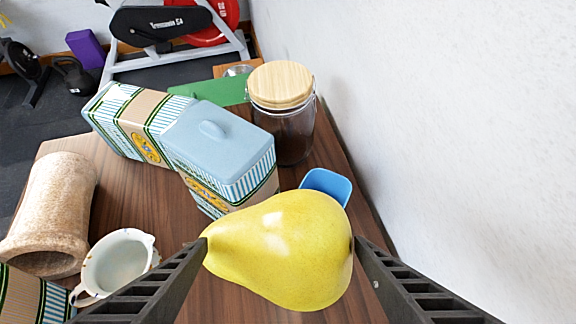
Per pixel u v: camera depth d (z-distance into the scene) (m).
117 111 0.461
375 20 0.360
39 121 1.695
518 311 0.234
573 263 0.182
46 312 0.343
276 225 0.145
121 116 0.455
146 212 0.490
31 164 1.494
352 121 0.514
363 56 0.415
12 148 1.572
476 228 0.262
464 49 0.232
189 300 0.401
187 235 0.460
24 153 1.544
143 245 0.413
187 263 0.129
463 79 0.239
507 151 0.213
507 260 0.234
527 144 0.196
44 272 0.412
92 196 0.485
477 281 0.276
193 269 0.138
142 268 0.423
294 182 0.510
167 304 0.106
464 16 0.225
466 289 0.295
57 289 0.375
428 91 0.288
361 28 0.402
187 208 0.490
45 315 0.340
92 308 0.093
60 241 0.375
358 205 0.475
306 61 0.749
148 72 1.935
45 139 1.600
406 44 0.307
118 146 0.529
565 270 0.188
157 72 1.929
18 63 1.685
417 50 0.291
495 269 0.249
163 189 0.516
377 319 0.374
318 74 0.664
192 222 0.473
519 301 0.231
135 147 0.506
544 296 0.208
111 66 1.825
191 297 0.403
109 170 0.550
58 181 0.435
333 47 0.529
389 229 0.454
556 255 0.192
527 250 0.214
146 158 0.529
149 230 0.469
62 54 2.006
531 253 0.211
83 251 0.399
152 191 0.515
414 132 0.328
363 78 0.430
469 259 0.280
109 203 0.505
